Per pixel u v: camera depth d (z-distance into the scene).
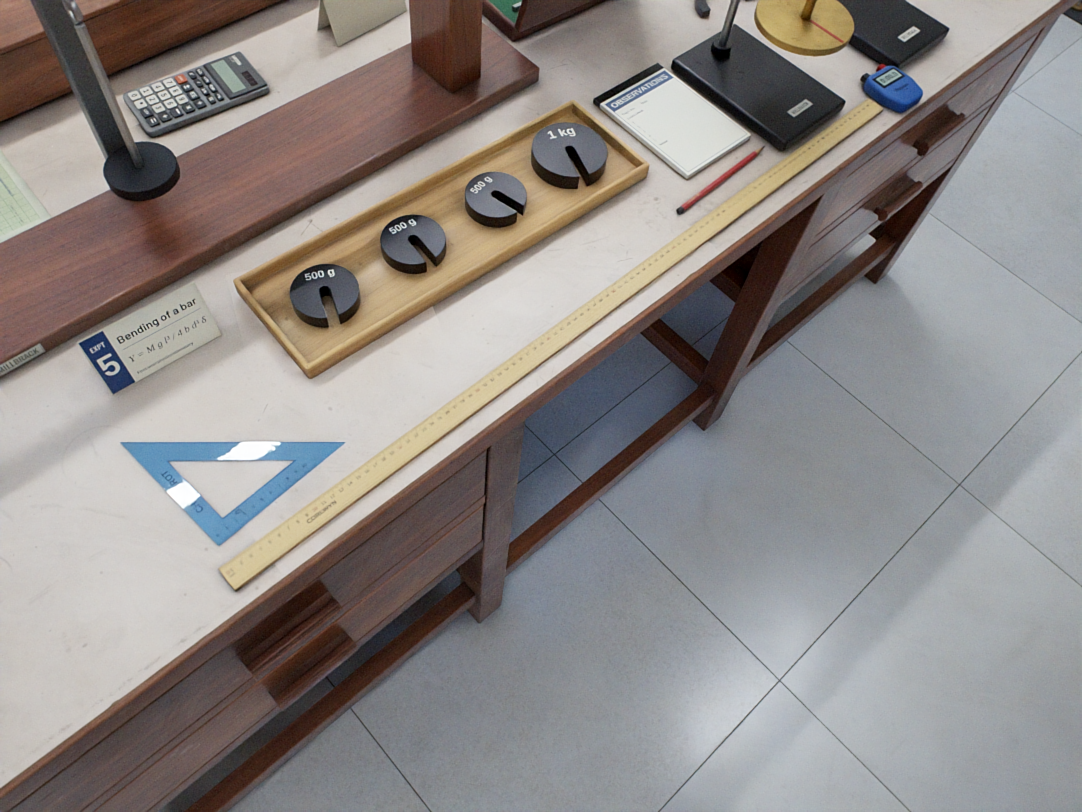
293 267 0.945
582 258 0.993
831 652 1.601
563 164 1.029
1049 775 1.521
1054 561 1.733
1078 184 2.301
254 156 1.001
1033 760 1.532
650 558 1.666
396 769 1.440
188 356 0.884
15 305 0.872
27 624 0.738
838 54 1.220
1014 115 2.423
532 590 1.614
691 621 1.609
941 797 1.488
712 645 1.590
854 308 2.022
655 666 1.562
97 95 0.848
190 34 1.111
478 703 1.504
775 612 1.631
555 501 1.710
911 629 1.636
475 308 0.944
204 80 1.072
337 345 0.899
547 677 1.536
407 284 0.946
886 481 1.794
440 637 1.556
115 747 0.825
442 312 0.938
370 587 1.023
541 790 1.442
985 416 1.898
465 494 1.033
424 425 0.859
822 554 1.699
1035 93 2.480
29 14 0.992
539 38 1.184
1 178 0.982
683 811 1.443
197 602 0.759
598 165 1.033
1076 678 1.614
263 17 1.159
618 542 1.677
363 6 1.141
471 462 0.972
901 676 1.589
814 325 1.987
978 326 2.025
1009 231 2.191
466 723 1.486
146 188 0.868
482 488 1.062
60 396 0.849
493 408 0.883
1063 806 1.497
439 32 1.022
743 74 1.150
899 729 1.540
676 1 1.251
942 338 1.998
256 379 0.877
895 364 1.949
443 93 1.081
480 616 1.536
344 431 0.855
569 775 1.457
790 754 1.504
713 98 1.139
